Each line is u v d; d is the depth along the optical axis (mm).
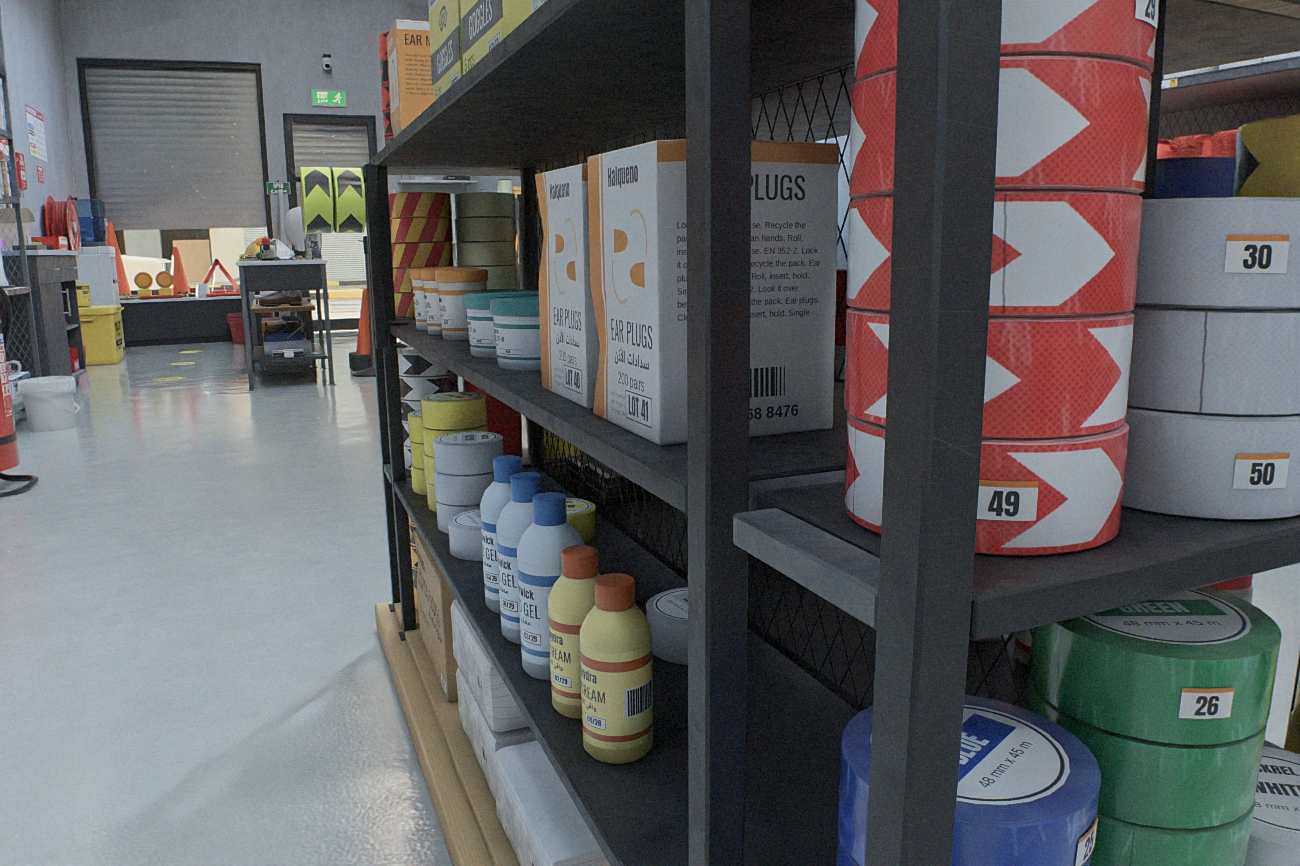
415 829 1316
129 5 8634
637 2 587
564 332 764
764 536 412
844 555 377
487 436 1459
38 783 1419
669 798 731
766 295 593
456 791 1306
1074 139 331
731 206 439
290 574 2388
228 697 1716
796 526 417
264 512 2971
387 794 1404
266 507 3030
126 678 1791
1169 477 411
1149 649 437
